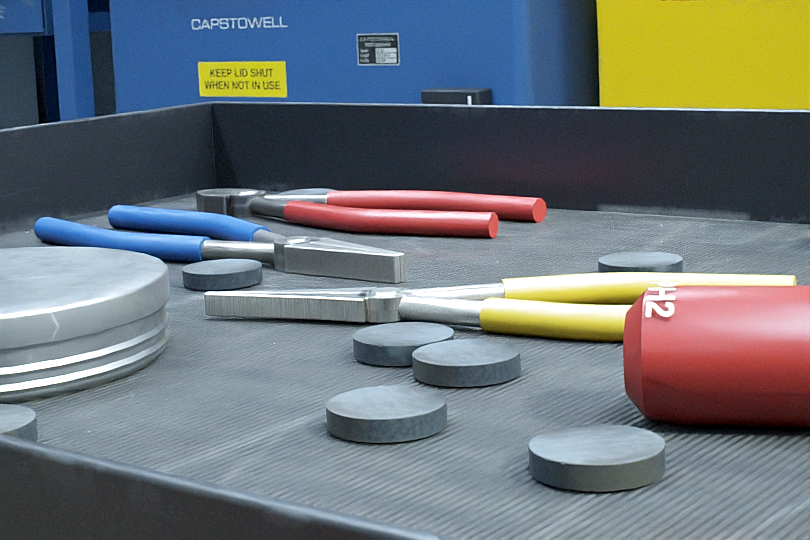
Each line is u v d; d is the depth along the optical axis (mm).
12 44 3164
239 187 706
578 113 591
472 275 475
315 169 676
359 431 306
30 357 349
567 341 384
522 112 606
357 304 410
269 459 300
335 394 346
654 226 548
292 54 2132
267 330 413
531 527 257
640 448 278
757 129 546
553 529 255
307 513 153
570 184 597
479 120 619
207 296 428
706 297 303
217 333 412
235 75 2202
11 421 315
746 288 304
